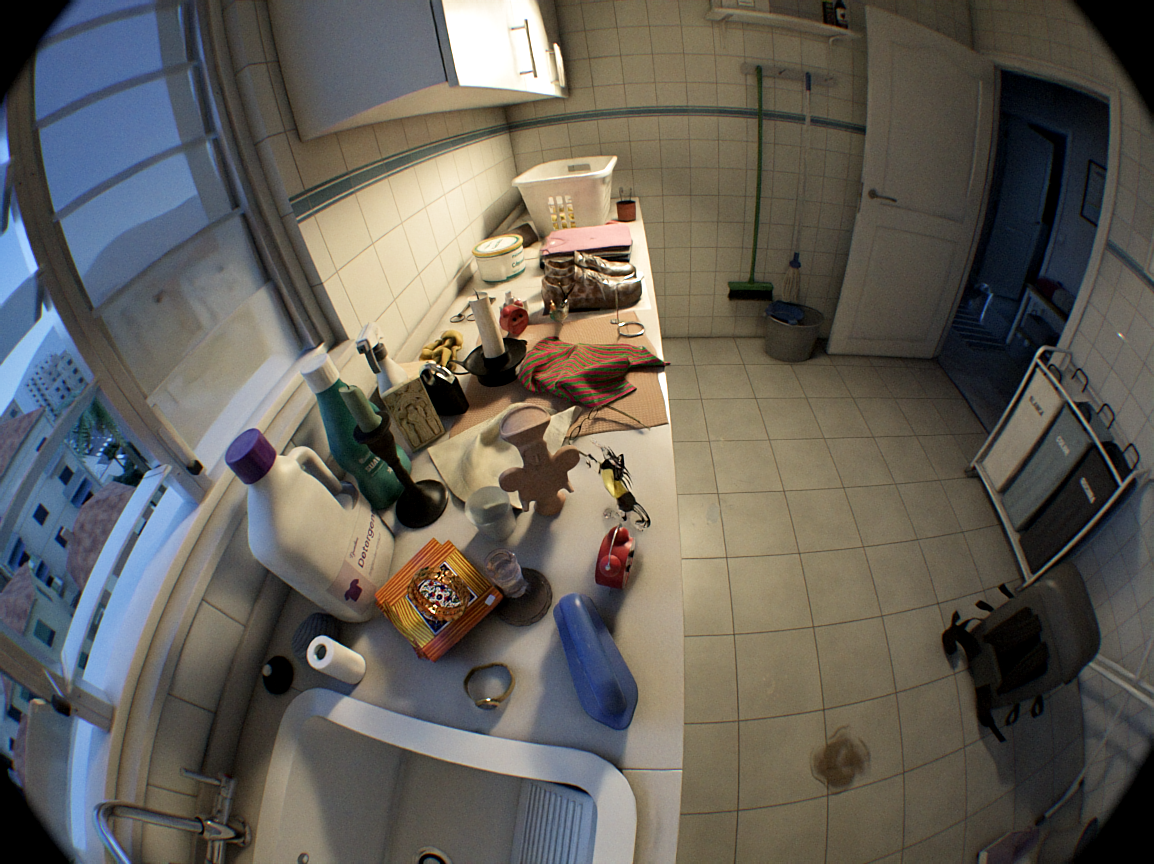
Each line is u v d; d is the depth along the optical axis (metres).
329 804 0.333
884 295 1.778
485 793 0.485
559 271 1.030
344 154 0.612
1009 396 1.632
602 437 0.663
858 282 1.765
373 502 0.593
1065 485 0.699
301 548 0.357
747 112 1.419
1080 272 1.104
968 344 2.048
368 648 0.443
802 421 1.796
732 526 1.471
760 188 1.633
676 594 0.458
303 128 0.468
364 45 0.374
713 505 1.554
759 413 1.877
